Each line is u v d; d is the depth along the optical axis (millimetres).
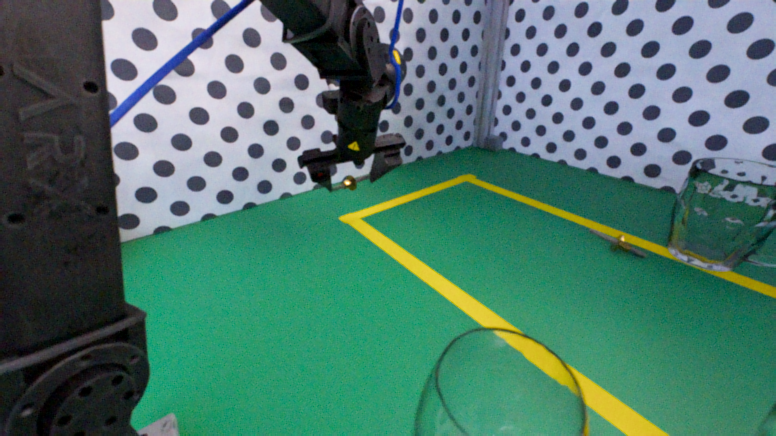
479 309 376
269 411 277
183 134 517
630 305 376
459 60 804
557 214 574
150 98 475
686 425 259
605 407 273
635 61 619
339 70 378
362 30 322
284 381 302
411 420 268
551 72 750
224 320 371
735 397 278
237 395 291
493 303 384
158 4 442
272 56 551
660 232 513
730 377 294
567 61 715
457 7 740
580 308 373
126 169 490
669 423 260
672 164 622
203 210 578
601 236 469
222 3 483
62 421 157
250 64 535
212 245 514
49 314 152
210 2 475
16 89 130
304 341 342
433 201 634
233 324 366
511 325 354
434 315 370
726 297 383
